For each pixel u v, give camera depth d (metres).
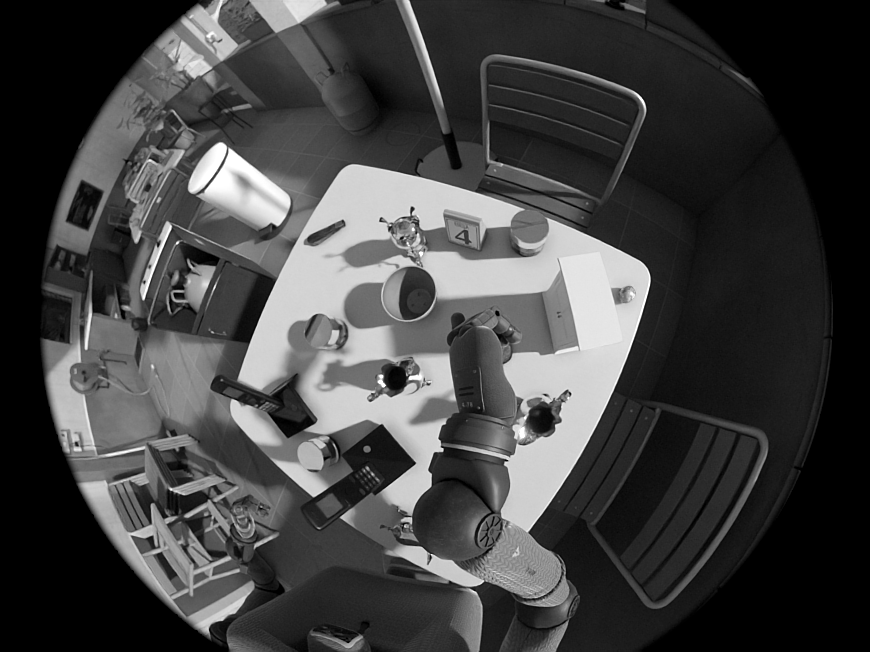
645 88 0.636
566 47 0.674
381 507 0.482
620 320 0.443
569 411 0.439
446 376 0.502
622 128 0.510
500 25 0.703
